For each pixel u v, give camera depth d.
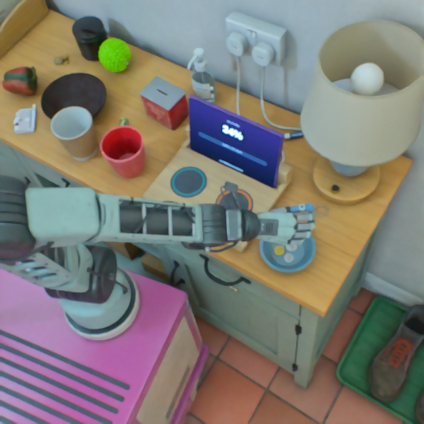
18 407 1.345
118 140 1.418
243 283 1.421
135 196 1.397
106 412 1.316
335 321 1.838
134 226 0.943
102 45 1.566
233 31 1.345
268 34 1.289
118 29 1.688
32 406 1.342
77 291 1.180
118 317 1.367
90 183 1.431
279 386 1.909
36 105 1.586
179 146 1.462
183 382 1.679
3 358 1.407
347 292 1.804
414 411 1.825
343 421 1.837
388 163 1.367
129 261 2.067
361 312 2.009
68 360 1.386
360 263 1.746
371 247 1.696
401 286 1.928
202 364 1.814
